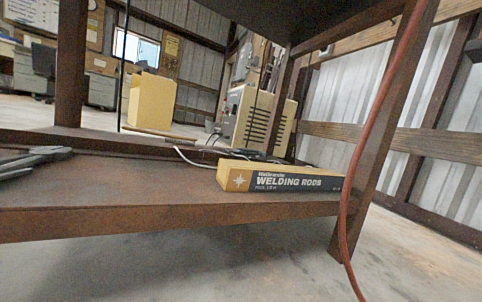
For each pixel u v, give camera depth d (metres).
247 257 0.420
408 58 0.387
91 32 3.506
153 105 2.250
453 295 0.443
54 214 0.180
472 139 0.696
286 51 0.845
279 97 0.855
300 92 1.921
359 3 0.529
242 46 3.436
